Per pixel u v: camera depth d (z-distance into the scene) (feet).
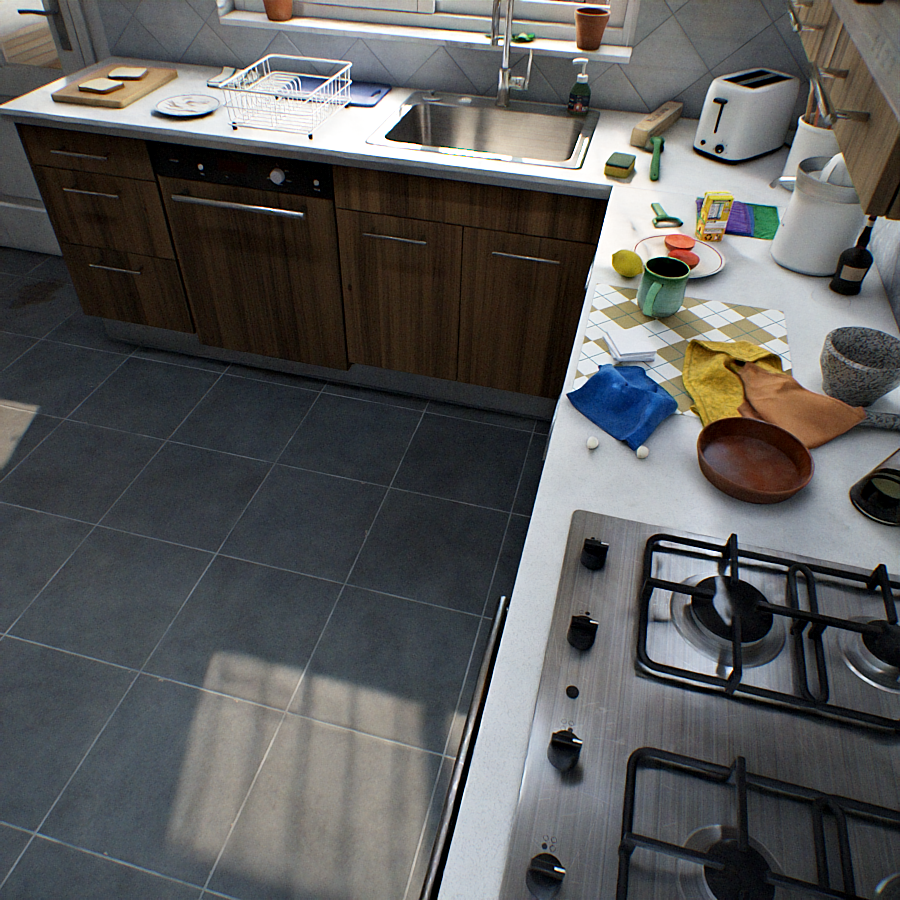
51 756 5.511
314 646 6.262
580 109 7.513
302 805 5.290
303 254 7.693
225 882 4.910
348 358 8.523
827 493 3.564
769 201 6.100
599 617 2.976
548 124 7.589
